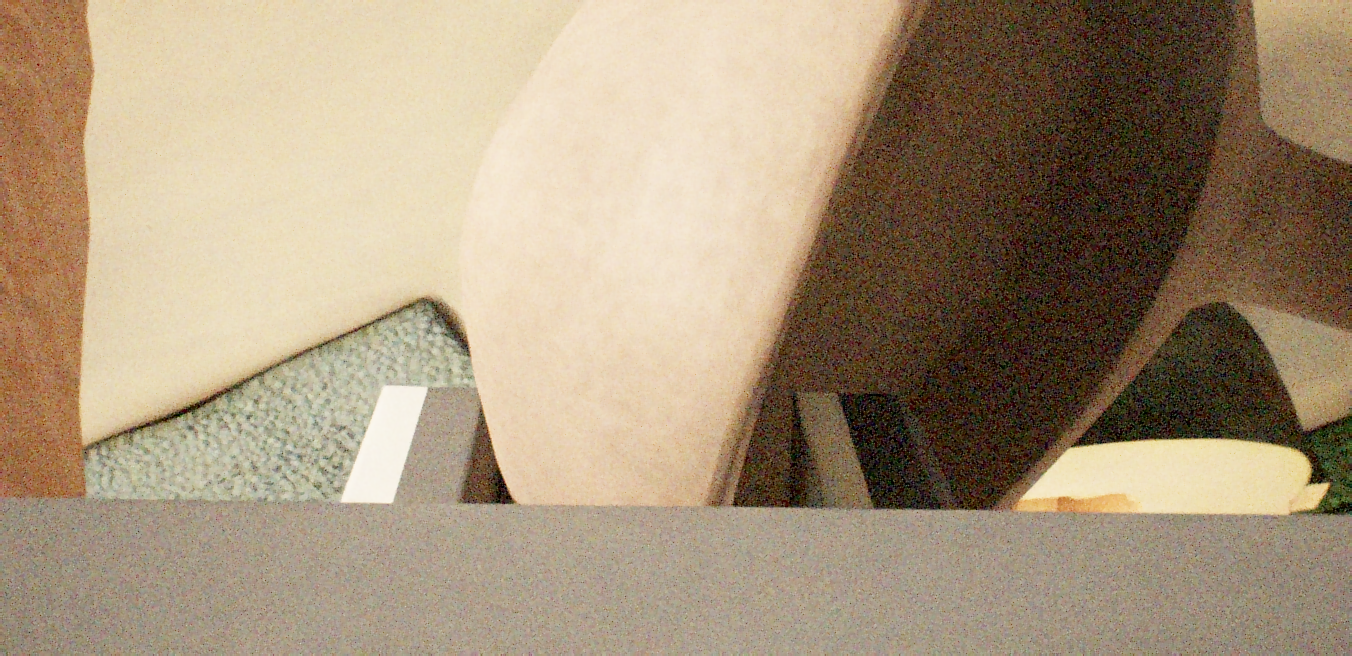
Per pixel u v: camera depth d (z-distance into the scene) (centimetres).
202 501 12.0
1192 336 51.5
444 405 17.8
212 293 56.0
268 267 55.6
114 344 56.8
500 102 52.7
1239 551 11.8
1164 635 10.9
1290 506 55.9
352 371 58.0
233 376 58.2
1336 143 57.2
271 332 57.2
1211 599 11.3
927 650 10.8
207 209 54.0
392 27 50.8
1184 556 11.7
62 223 36.2
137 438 58.8
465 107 52.7
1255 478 53.5
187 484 60.3
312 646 10.7
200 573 11.3
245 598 11.1
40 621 10.8
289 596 11.1
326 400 58.7
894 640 10.8
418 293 56.9
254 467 60.2
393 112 52.6
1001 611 11.1
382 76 51.7
